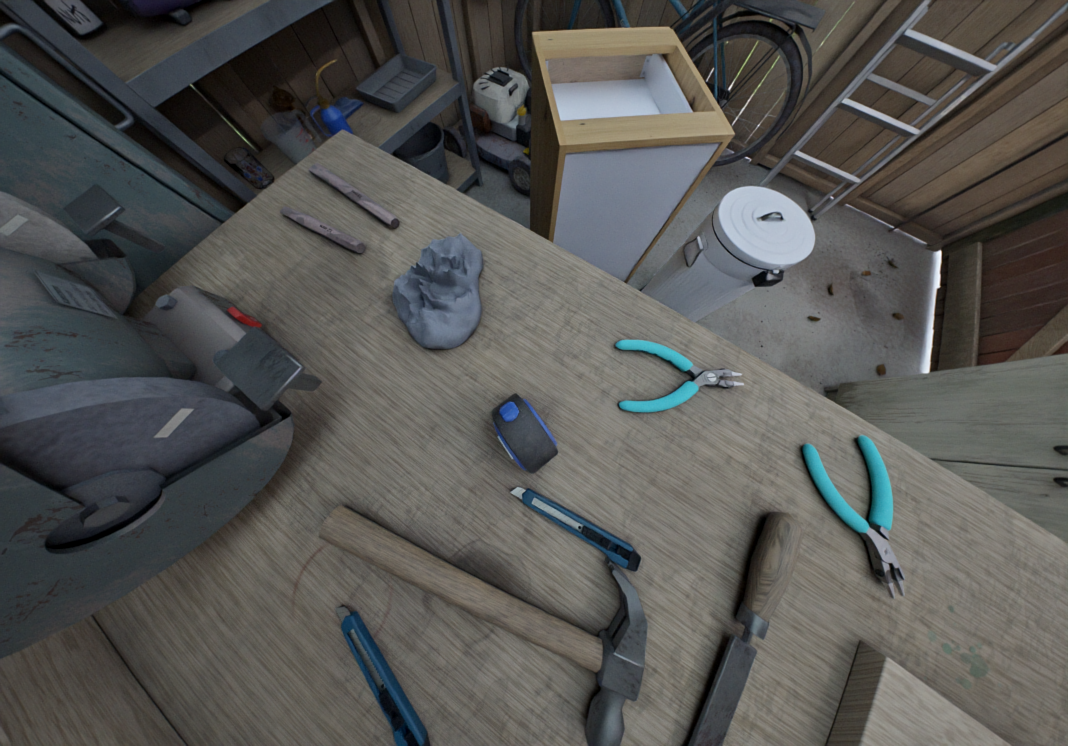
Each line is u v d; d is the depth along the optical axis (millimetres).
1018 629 204
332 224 335
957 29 900
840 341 1245
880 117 1077
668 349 273
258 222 335
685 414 264
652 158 546
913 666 199
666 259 1381
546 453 198
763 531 221
